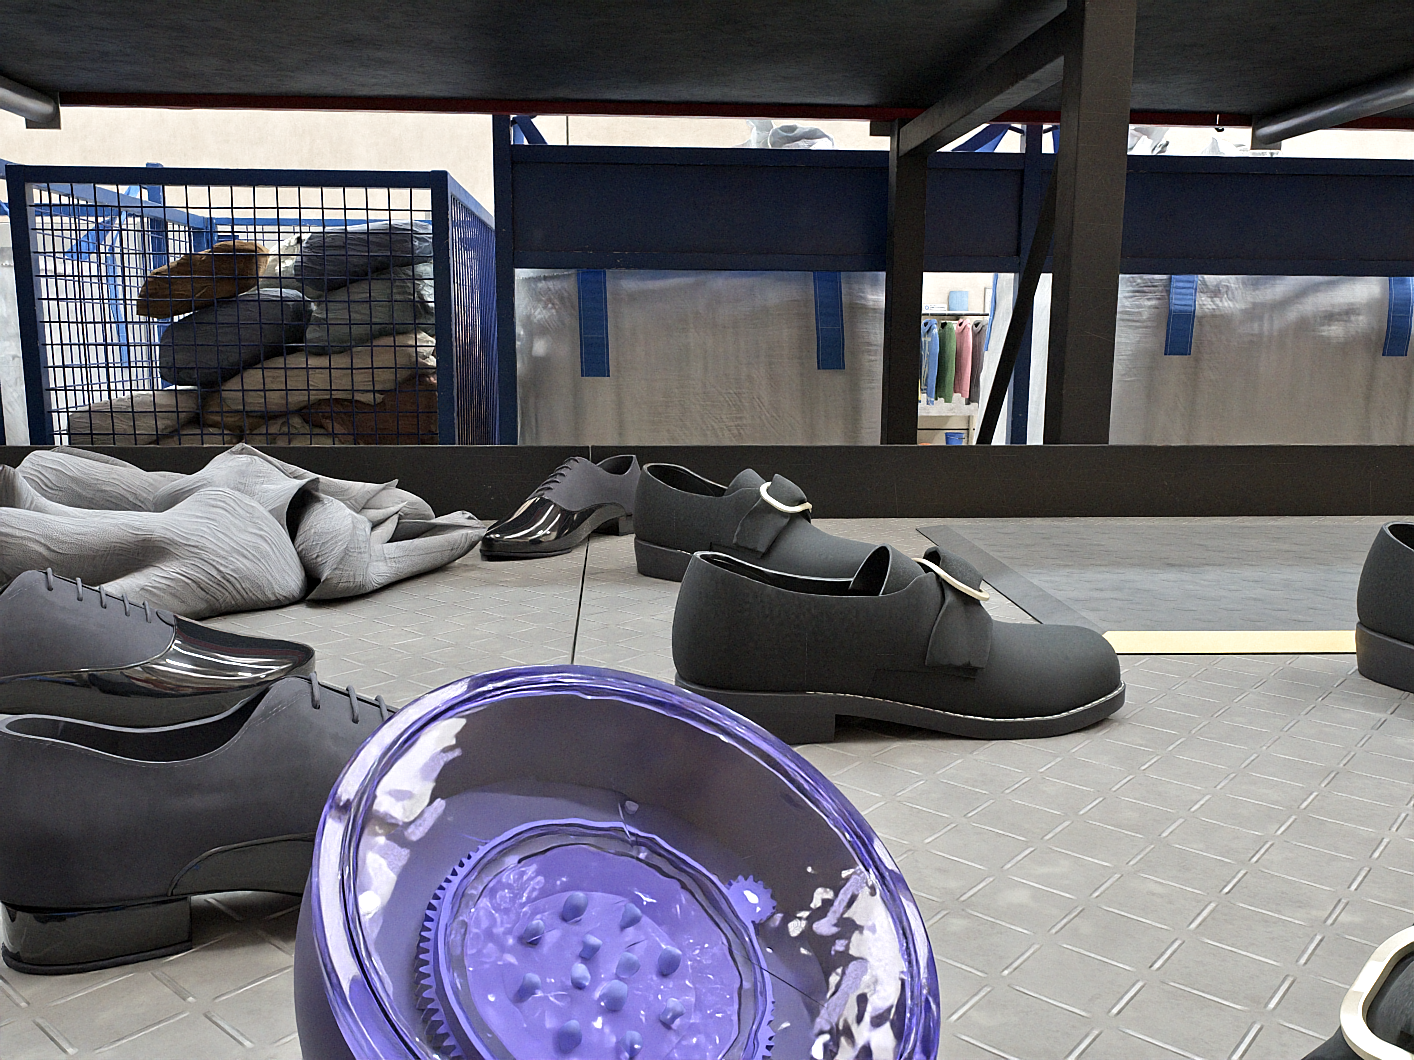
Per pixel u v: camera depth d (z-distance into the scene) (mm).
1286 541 1365
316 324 2707
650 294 2760
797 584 761
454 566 1249
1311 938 484
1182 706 788
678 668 714
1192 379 2919
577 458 1396
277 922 493
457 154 11799
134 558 993
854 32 1905
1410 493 1645
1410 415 2999
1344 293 2925
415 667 870
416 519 1286
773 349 2783
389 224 2680
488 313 3563
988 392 3575
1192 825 596
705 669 697
